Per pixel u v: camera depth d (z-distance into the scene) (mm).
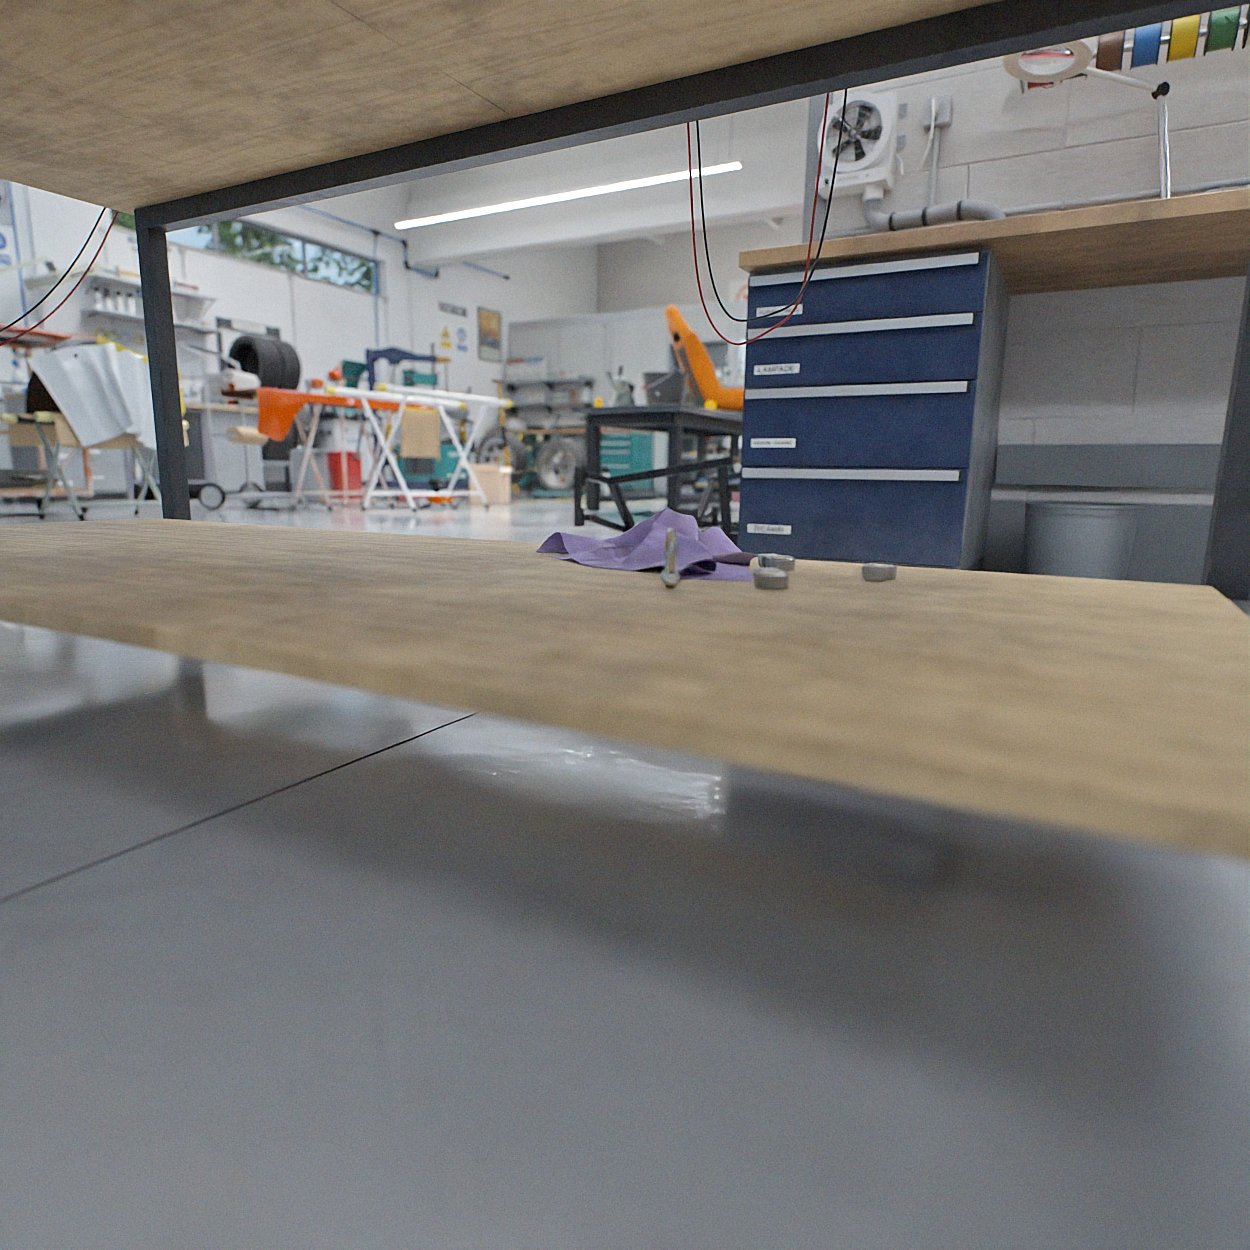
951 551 2039
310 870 671
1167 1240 355
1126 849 727
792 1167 390
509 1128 411
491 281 12270
